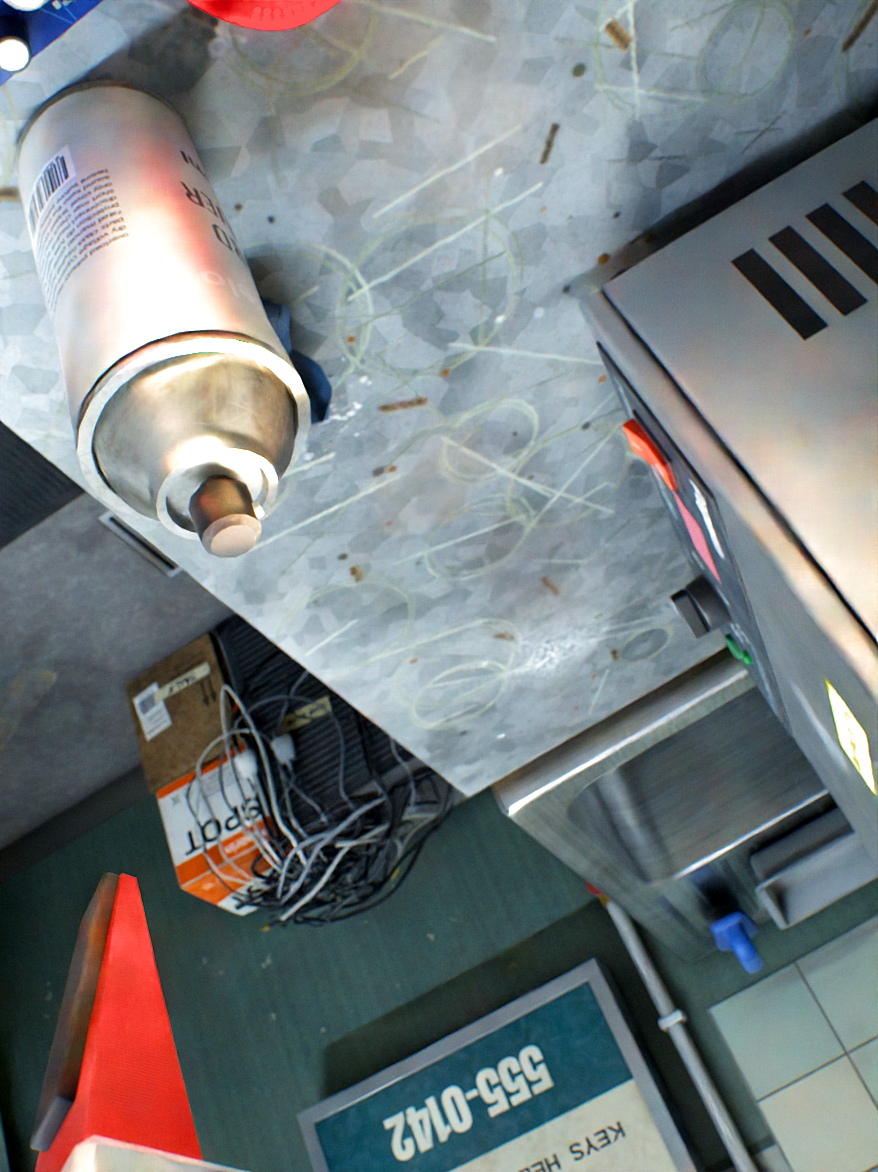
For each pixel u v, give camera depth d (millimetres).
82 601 1781
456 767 859
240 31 373
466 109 431
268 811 1745
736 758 1266
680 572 765
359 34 390
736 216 492
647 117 466
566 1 410
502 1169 1493
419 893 1829
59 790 2161
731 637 686
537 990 1592
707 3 432
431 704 772
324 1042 1770
